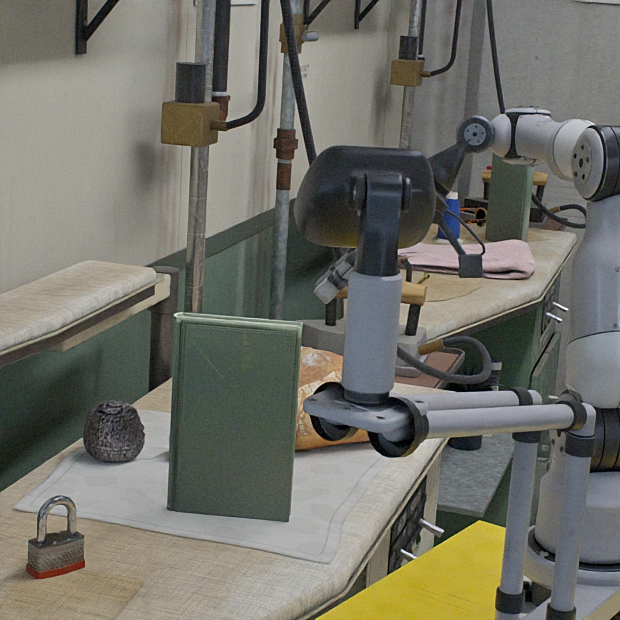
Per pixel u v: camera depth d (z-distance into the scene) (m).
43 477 1.538
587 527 1.198
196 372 1.427
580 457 1.040
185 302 2.139
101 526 1.417
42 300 1.604
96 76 1.901
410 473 1.640
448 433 0.896
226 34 2.117
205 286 2.423
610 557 1.203
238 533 1.419
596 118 3.588
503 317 2.560
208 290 2.440
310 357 1.707
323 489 1.554
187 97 2.003
